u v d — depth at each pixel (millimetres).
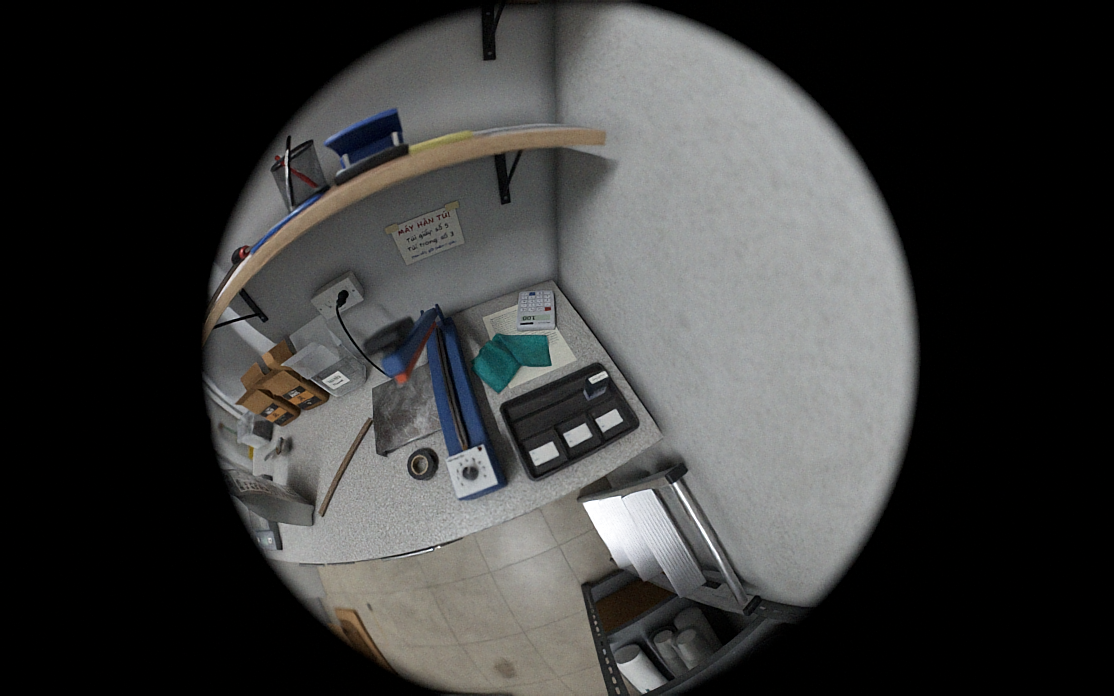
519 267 620
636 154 241
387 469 384
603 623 515
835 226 85
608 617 546
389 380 466
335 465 368
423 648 483
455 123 273
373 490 353
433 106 227
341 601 511
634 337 454
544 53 205
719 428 305
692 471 406
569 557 916
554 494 379
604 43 137
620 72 164
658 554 439
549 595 794
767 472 225
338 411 447
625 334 482
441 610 682
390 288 468
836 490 117
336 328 445
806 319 143
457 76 197
